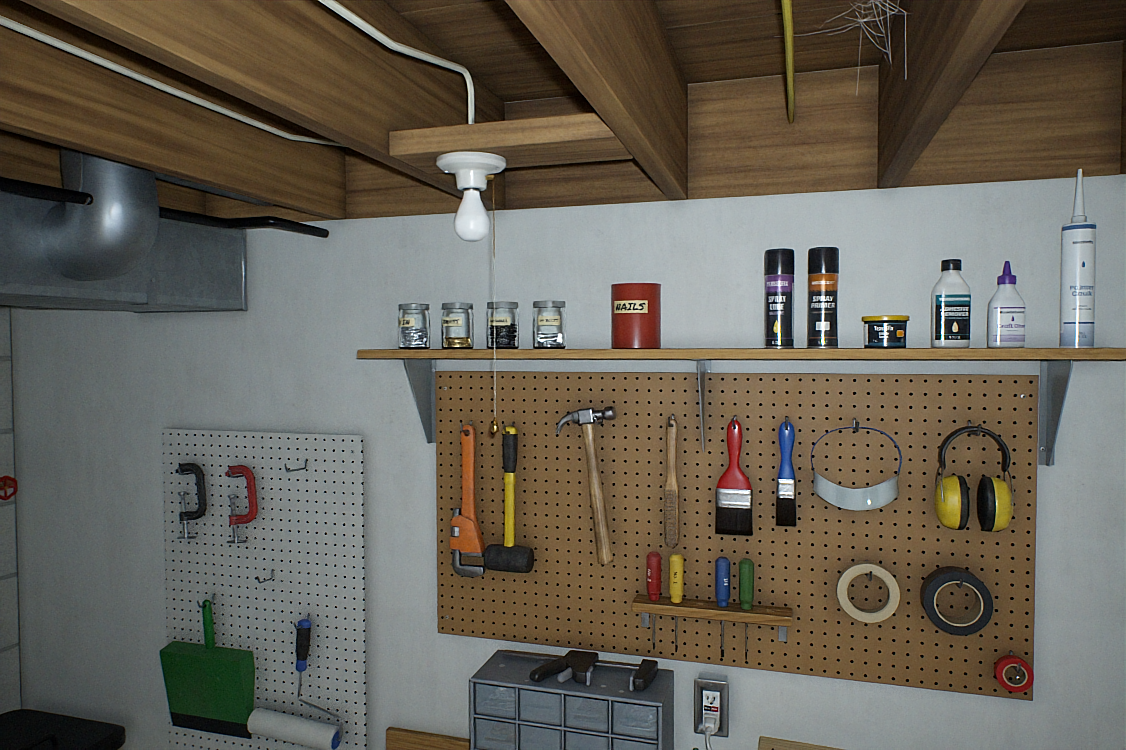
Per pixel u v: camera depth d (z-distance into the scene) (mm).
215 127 1418
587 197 1667
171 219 1555
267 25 936
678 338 1625
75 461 2110
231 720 1926
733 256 1586
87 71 1160
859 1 1102
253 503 1892
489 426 1729
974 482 1450
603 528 1609
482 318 1751
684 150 1553
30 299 1449
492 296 1742
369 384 1840
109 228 1379
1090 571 1421
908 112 1109
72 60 1135
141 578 2058
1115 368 1399
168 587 2003
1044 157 1416
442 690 1812
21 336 2151
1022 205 1433
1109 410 1403
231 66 876
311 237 1872
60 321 2109
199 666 1918
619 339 1531
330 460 1851
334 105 1074
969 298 1378
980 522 1409
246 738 1924
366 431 1847
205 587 1969
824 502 1528
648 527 1632
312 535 1872
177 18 798
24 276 1369
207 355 1972
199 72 852
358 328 1844
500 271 1735
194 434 1963
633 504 1640
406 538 1826
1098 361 1406
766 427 1556
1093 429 1412
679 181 1486
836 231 1527
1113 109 1383
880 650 1508
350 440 1833
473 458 1716
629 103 1020
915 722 1516
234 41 880
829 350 1388
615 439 1647
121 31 740
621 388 1639
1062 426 1426
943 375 1459
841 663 1529
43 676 2170
